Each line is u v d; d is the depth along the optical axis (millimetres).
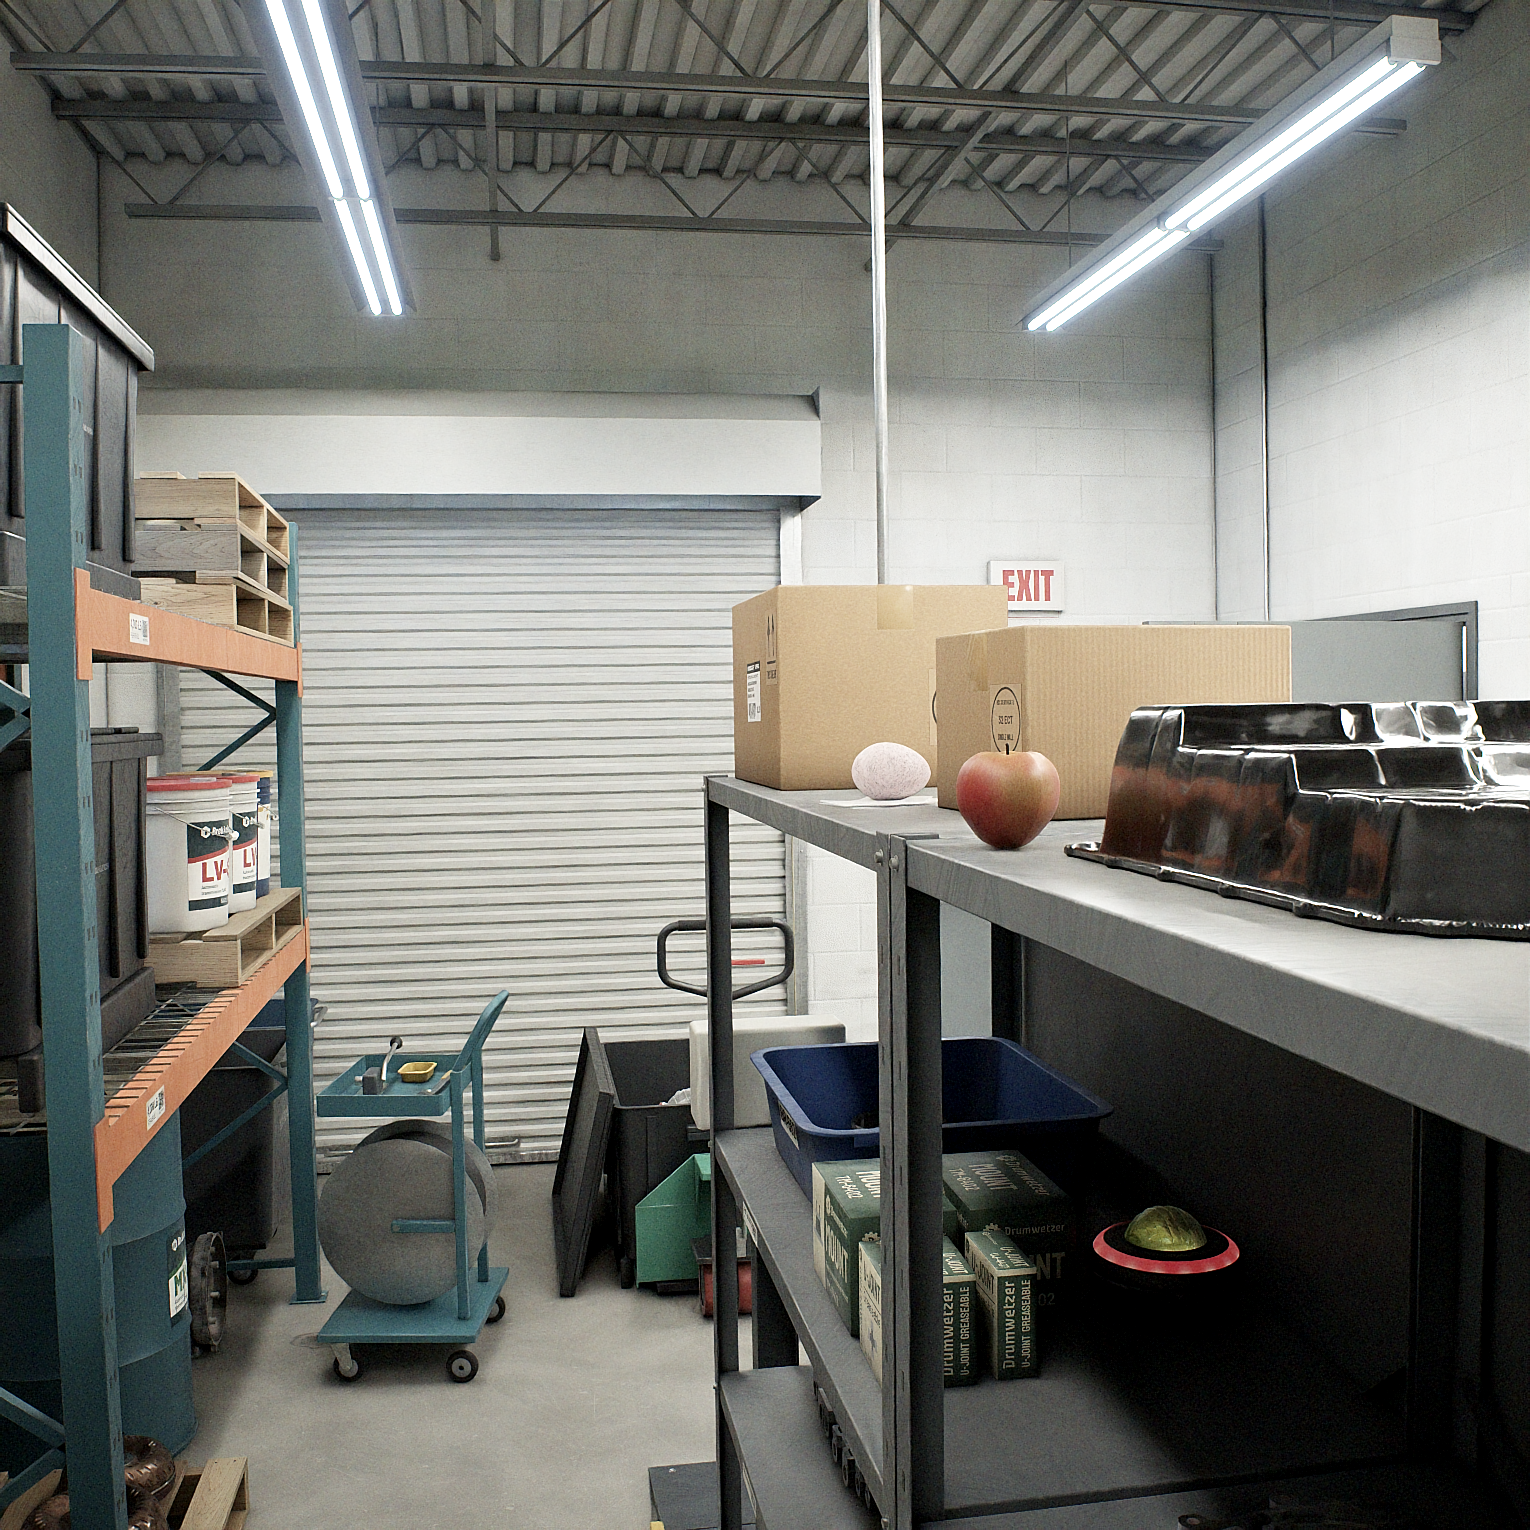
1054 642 1240
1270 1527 1034
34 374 2263
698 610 6299
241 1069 4793
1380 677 4866
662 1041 5793
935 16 4808
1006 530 6550
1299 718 858
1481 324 4798
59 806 2289
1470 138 4808
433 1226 4222
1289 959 558
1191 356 6664
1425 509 5138
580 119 5574
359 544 6073
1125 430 6626
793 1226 1782
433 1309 4306
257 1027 5429
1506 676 4729
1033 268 6535
